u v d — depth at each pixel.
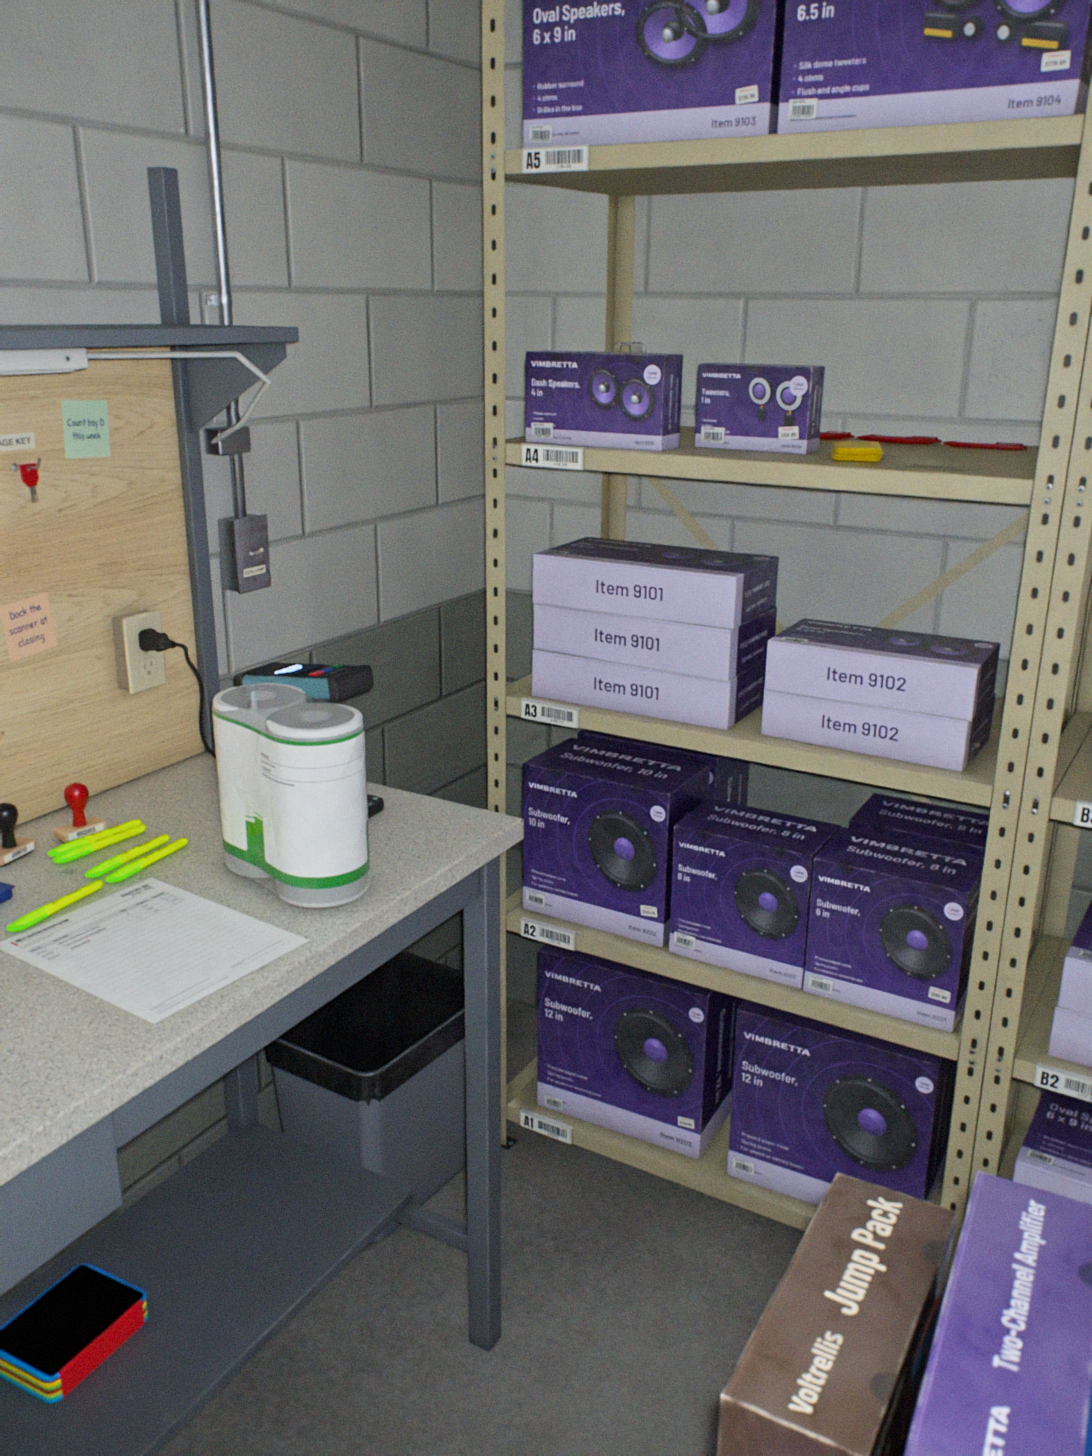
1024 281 2.071
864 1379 0.787
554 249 2.473
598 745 2.393
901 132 1.662
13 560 1.663
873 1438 0.747
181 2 1.798
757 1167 2.274
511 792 2.893
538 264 2.499
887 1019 2.035
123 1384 1.712
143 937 1.440
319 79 2.056
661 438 1.983
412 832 1.731
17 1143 1.094
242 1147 2.183
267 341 1.697
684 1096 2.326
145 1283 1.884
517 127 2.443
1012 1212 0.858
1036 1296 0.787
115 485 1.785
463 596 2.677
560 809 2.284
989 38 1.612
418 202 2.326
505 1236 2.298
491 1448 1.879
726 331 2.344
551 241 2.471
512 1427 1.914
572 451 2.029
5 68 1.585
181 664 1.952
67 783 1.801
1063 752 1.977
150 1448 1.624
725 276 2.317
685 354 2.396
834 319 2.239
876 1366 0.796
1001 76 1.616
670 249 2.355
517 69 2.411
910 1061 2.068
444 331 2.461
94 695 1.816
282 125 2.002
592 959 2.363
